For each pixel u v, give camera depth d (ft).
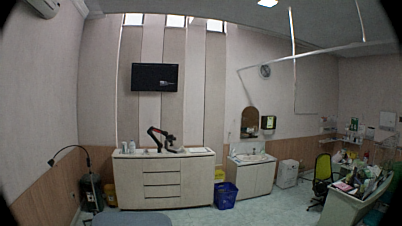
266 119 11.402
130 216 4.721
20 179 3.228
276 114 12.086
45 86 5.217
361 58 11.019
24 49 3.486
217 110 10.847
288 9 6.196
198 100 10.595
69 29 6.687
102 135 9.338
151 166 8.678
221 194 9.151
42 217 3.856
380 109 9.472
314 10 5.820
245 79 11.262
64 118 7.163
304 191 10.643
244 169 10.081
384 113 8.959
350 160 8.579
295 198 9.920
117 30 9.072
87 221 6.535
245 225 7.826
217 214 8.945
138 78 9.183
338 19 5.887
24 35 3.312
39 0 2.974
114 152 8.650
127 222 4.420
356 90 11.939
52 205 4.826
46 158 5.142
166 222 4.684
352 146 12.224
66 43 6.672
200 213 9.043
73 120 8.355
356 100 11.987
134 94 9.580
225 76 10.826
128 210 8.644
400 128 7.424
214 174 9.569
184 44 10.063
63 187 6.208
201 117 10.718
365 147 10.798
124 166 8.331
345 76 13.063
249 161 10.228
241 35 10.986
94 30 8.701
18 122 3.495
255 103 11.571
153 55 9.743
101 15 8.608
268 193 10.970
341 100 13.700
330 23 6.543
